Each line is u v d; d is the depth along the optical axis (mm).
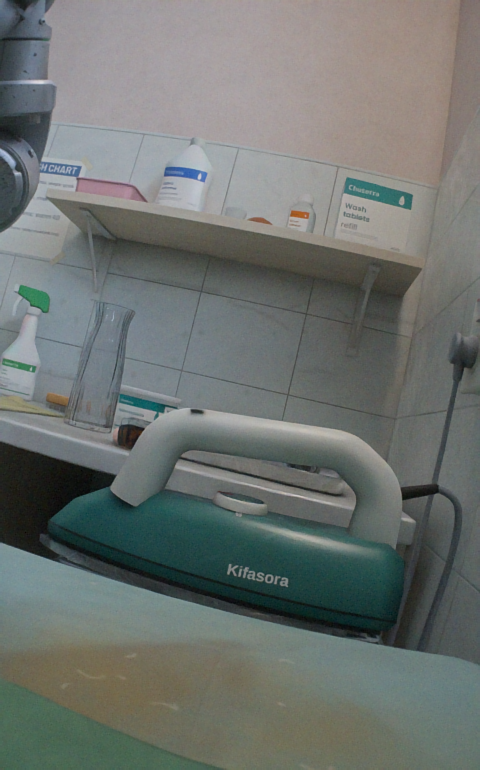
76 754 155
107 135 1492
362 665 292
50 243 1474
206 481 735
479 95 1027
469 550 595
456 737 216
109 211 1240
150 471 441
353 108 1445
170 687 222
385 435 1360
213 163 1459
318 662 287
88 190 1278
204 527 424
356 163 1430
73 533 440
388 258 1146
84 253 1463
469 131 1079
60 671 210
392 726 221
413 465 1019
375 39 1462
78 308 1450
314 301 1404
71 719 174
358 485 444
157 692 215
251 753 182
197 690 226
